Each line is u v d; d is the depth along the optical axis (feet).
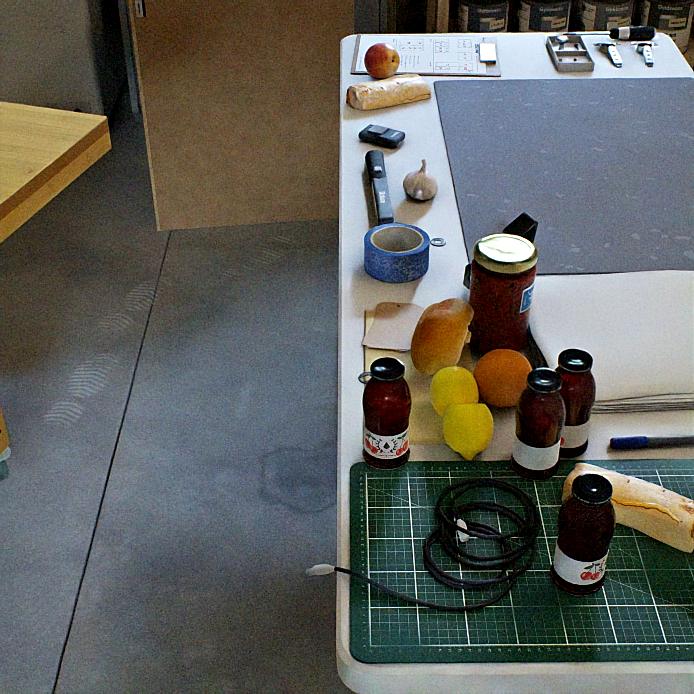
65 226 10.905
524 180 6.346
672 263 5.593
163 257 10.424
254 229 10.826
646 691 3.641
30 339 9.332
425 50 8.010
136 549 7.346
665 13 12.036
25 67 12.098
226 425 8.387
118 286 9.999
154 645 6.697
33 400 8.655
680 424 4.580
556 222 5.945
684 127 6.914
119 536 7.445
